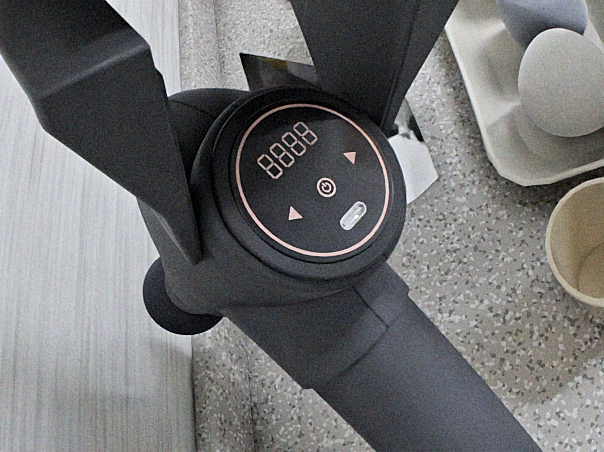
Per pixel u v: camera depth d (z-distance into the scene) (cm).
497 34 35.5
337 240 14.6
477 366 30.9
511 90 33.8
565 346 27.9
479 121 32.9
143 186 12.4
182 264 18.6
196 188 14.9
